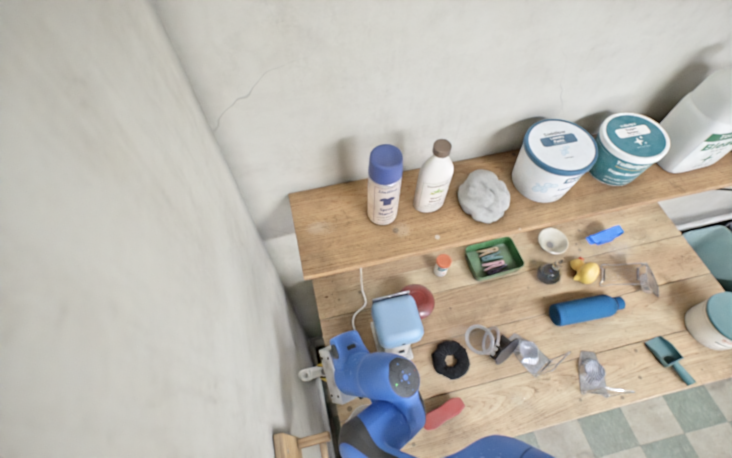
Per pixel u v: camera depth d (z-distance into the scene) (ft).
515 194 3.116
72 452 0.683
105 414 0.790
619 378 3.888
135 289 1.018
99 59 1.096
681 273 4.442
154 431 0.964
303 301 5.124
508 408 3.747
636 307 4.243
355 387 2.582
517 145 3.303
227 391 1.605
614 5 2.332
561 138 2.843
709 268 6.382
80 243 0.825
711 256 6.311
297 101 2.370
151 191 1.259
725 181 3.191
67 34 0.959
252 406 1.955
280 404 2.730
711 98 2.773
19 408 0.596
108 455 0.775
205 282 1.623
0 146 0.668
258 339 2.456
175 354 1.178
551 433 6.289
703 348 4.039
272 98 2.308
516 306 4.240
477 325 3.839
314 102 2.408
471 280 4.383
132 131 1.210
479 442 2.070
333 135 2.688
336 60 2.194
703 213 5.969
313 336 6.552
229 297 1.963
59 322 0.714
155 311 1.106
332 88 2.351
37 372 0.642
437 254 4.536
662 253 4.562
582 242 4.624
